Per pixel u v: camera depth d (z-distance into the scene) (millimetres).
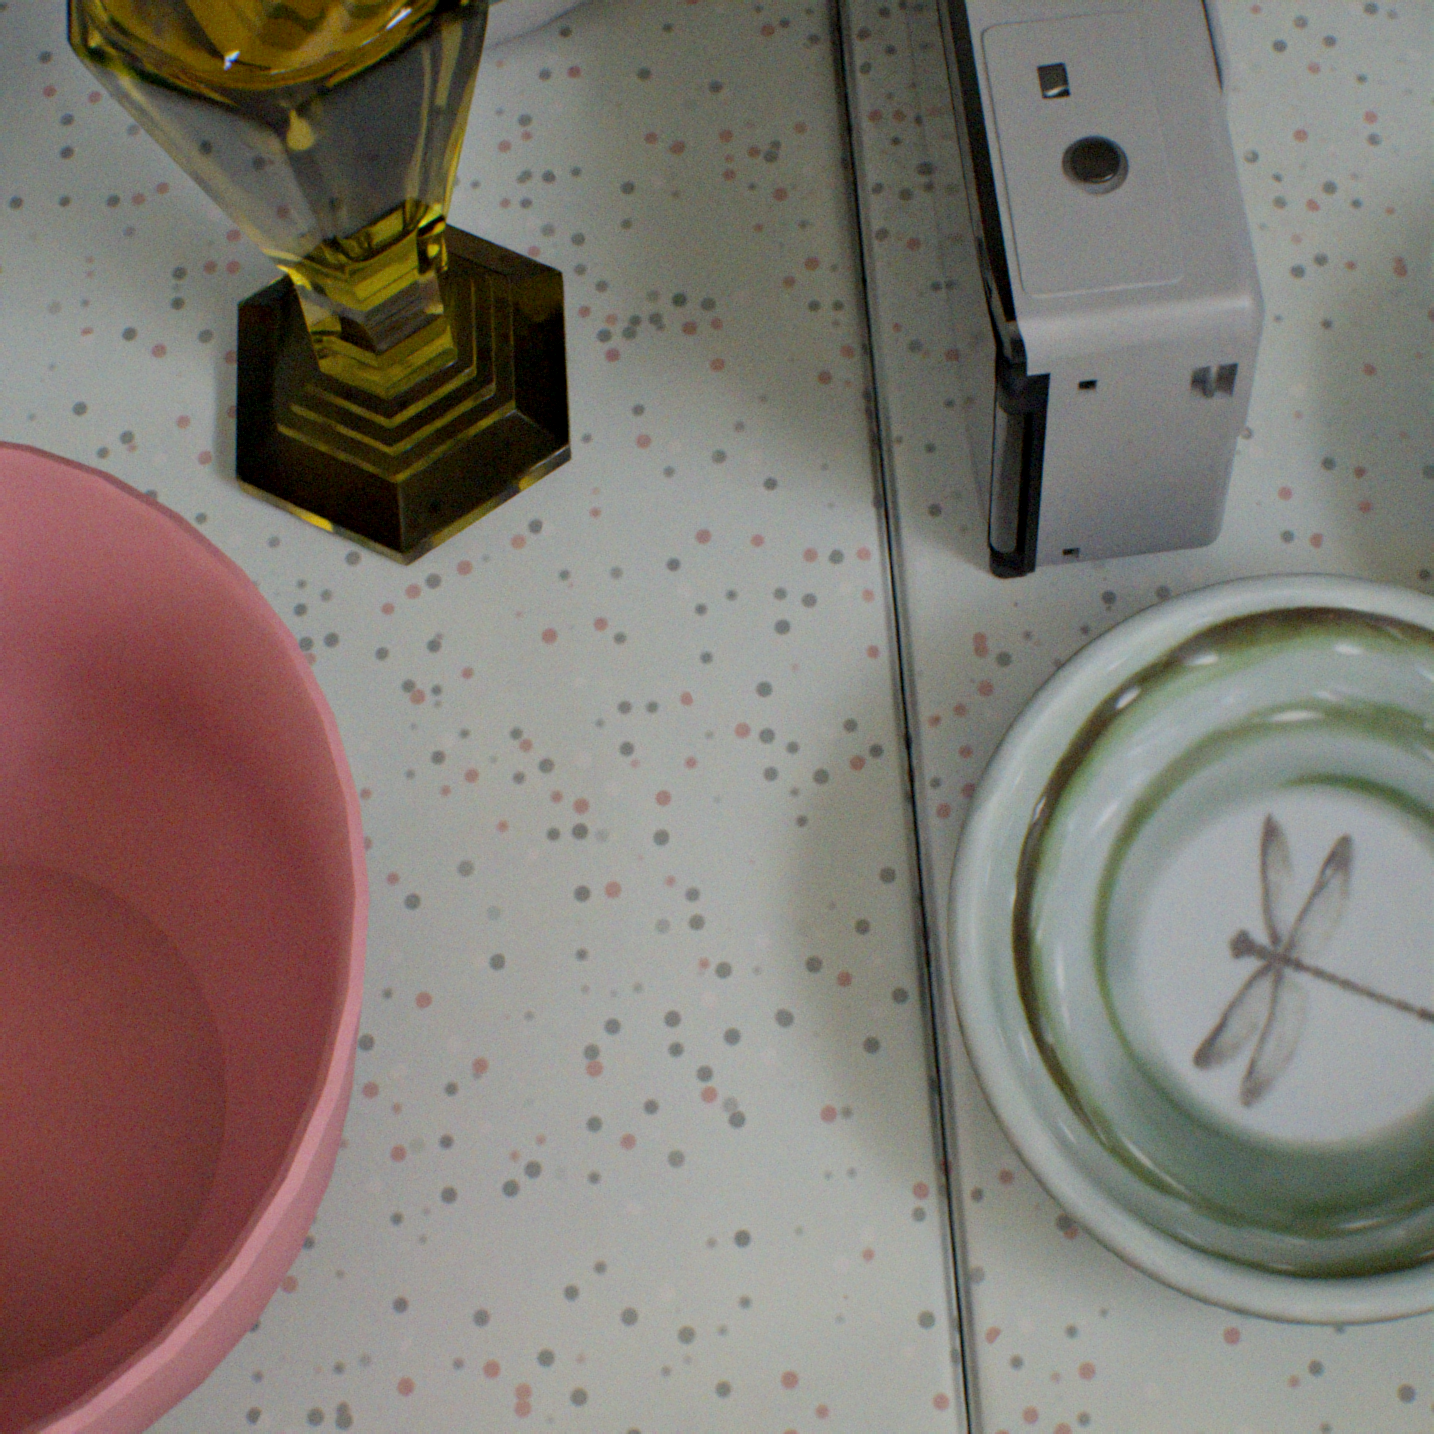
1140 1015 394
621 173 461
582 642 430
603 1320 391
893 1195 395
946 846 414
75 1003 408
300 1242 361
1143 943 398
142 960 410
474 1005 409
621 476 440
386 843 419
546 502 439
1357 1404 380
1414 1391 380
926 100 442
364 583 436
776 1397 385
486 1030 408
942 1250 392
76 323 457
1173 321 375
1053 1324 387
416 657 431
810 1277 391
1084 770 402
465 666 430
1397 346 441
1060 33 391
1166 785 405
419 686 429
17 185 468
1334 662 405
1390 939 396
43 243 463
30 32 480
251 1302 348
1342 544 429
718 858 415
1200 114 386
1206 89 387
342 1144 402
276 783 383
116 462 447
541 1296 392
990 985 383
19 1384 385
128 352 454
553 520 438
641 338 449
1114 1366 384
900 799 418
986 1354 386
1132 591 428
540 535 437
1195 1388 382
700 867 415
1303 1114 387
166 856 408
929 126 442
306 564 438
